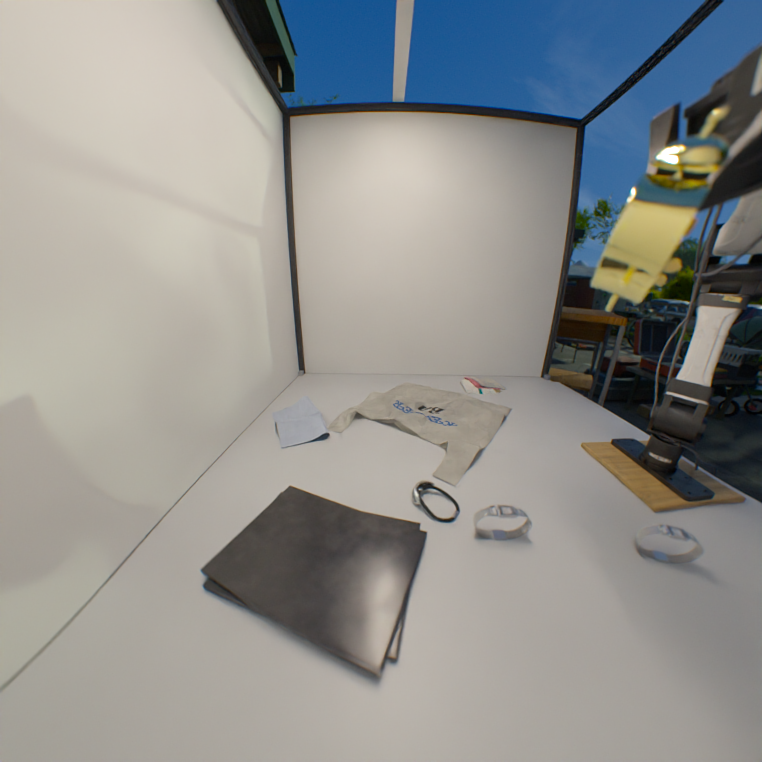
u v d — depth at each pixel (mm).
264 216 673
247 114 524
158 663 190
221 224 487
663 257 157
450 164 772
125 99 250
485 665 201
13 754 145
